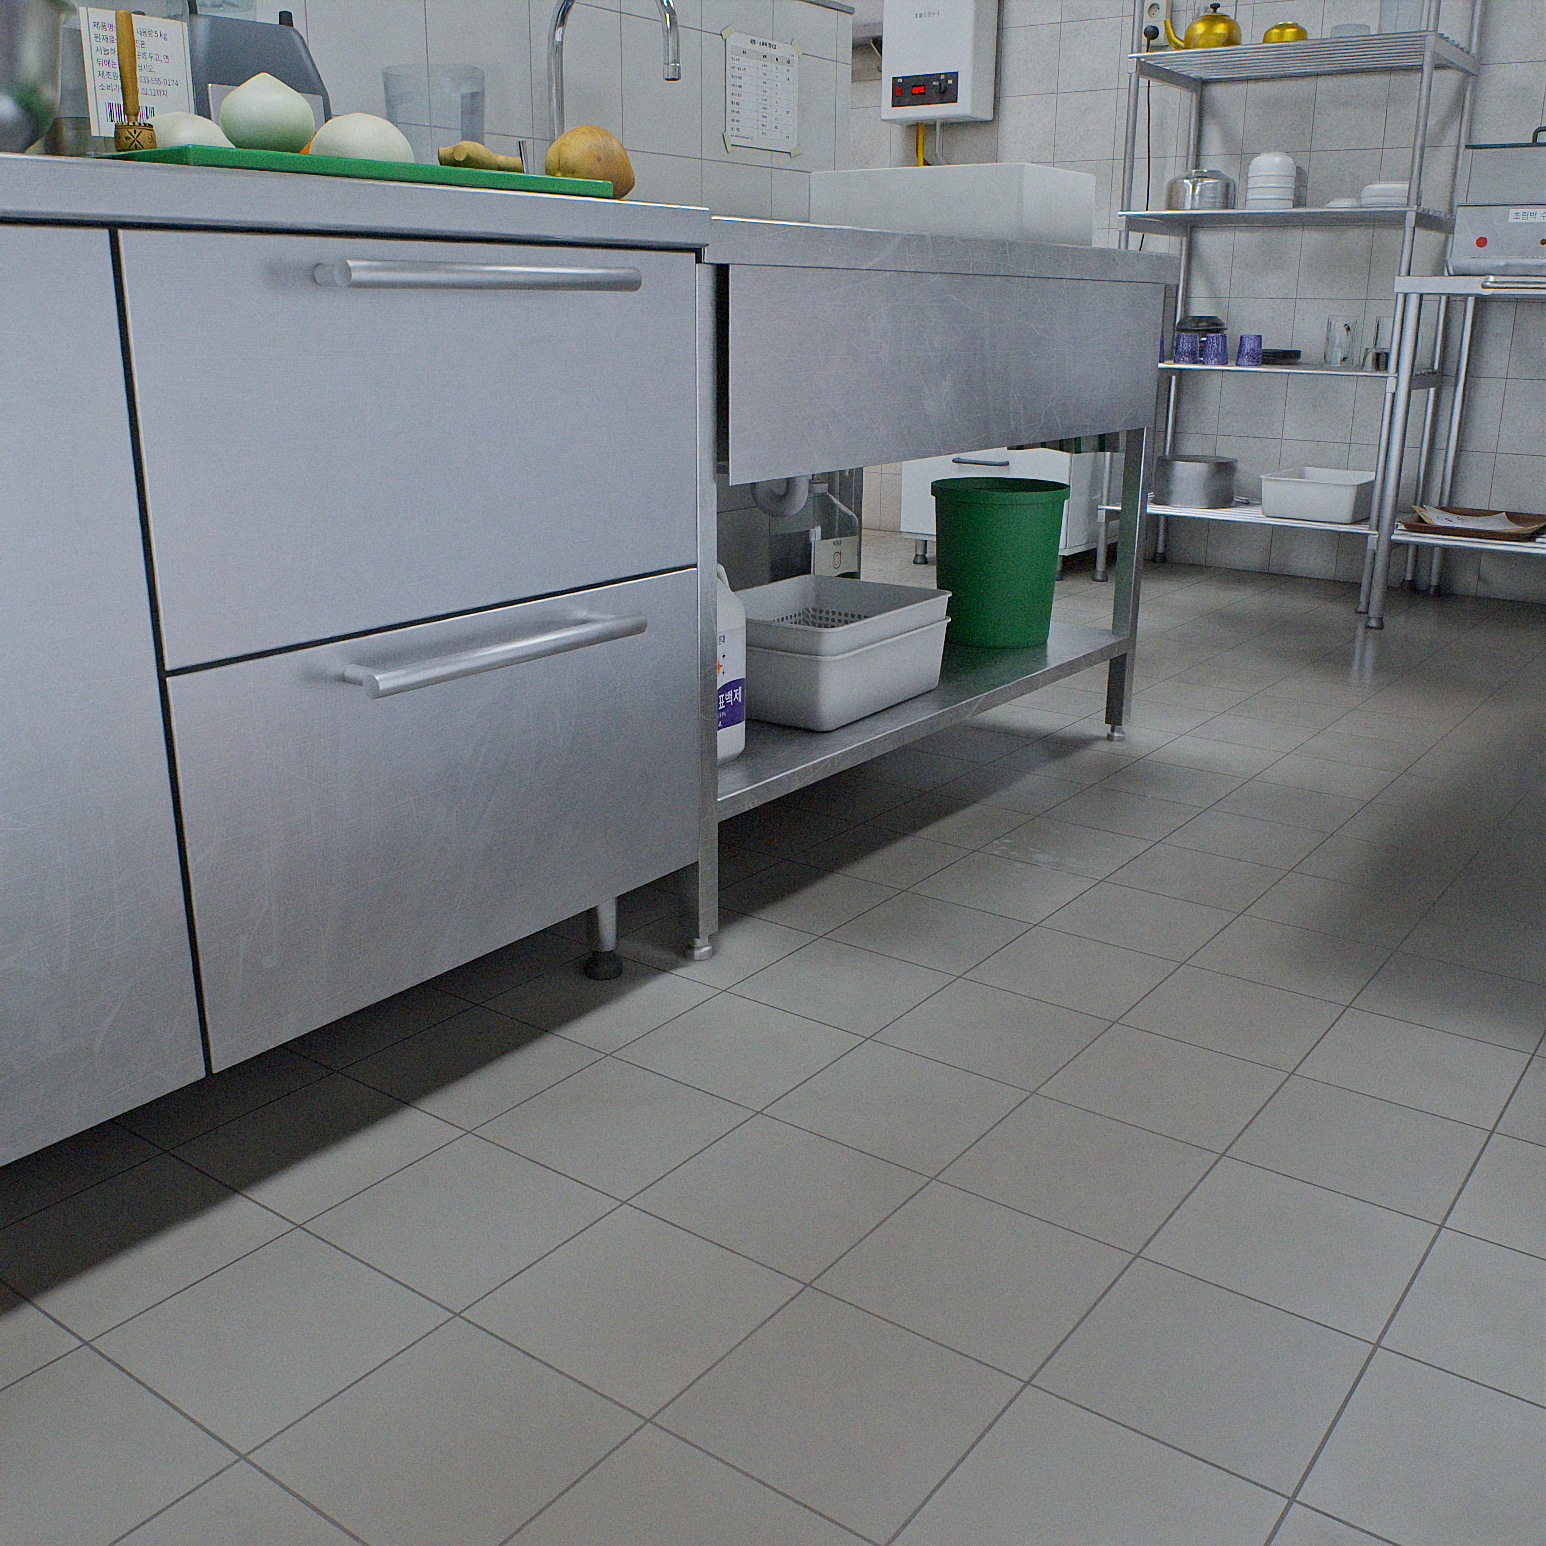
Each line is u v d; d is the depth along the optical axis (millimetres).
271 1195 1356
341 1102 1516
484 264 1268
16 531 1046
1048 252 2173
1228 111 4344
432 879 1429
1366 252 4217
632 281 1408
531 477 1435
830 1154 1432
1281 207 3982
